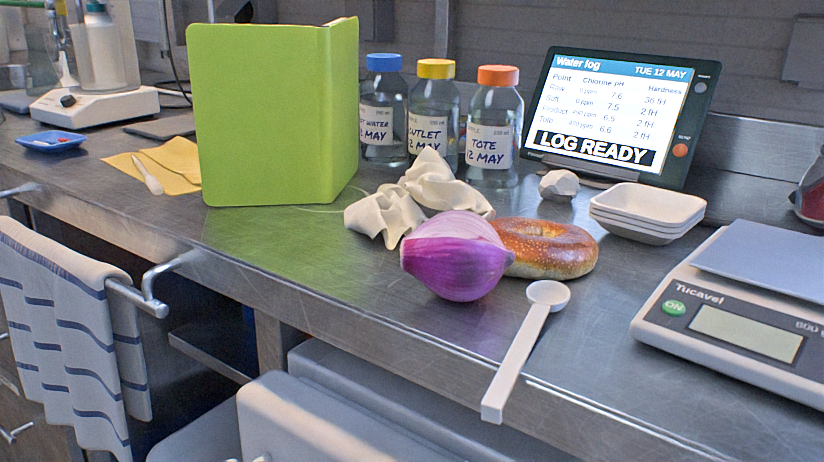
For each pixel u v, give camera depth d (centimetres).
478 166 70.1
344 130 68.4
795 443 33.3
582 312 45.7
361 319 46.2
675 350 39.6
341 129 67.1
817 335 37.9
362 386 53.5
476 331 43.1
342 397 54.6
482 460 47.1
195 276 58.3
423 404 51.4
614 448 36.3
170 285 108.1
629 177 70.4
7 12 173.5
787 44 68.5
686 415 35.2
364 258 53.7
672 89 70.1
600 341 42.2
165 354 110.7
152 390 110.3
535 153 78.1
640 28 81.7
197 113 60.4
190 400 118.0
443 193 57.8
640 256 54.9
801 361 36.4
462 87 98.4
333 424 49.6
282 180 64.3
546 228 55.2
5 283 74.5
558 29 88.2
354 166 75.0
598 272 51.9
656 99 70.9
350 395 54.3
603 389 37.3
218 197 64.1
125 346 66.6
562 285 46.3
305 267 51.9
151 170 75.7
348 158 71.5
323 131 62.7
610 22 83.7
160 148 84.2
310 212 63.7
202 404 120.6
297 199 65.4
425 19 100.6
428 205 57.6
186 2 134.8
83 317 65.4
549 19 88.5
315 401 52.1
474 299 45.5
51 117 94.3
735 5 74.6
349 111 69.9
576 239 51.7
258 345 61.3
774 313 39.9
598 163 73.3
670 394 37.0
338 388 55.1
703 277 44.2
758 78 75.5
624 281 50.4
